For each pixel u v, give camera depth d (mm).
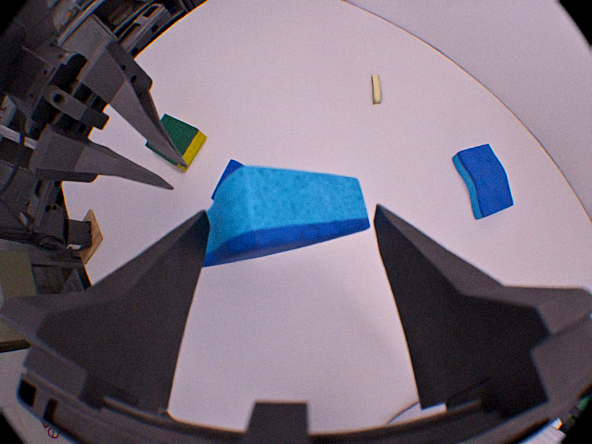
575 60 111
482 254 264
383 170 309
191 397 301
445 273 53
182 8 1181
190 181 359
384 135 316
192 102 390
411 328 70
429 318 60
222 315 315
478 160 259
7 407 262
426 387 58
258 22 406
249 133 354
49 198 102
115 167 101
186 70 413
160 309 66
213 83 389
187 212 351
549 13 100
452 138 297
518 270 247
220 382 298
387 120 319
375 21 357
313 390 276
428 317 60
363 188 310
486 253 263
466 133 293
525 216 256
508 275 250
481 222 271
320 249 307
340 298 292
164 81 421
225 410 289
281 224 72
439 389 51
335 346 282
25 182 1118
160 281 67
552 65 152
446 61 318
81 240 350
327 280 299
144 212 368
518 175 267
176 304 75
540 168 258
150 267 62
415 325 67
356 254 298
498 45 212
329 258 303
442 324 53
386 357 267
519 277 245
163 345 66
